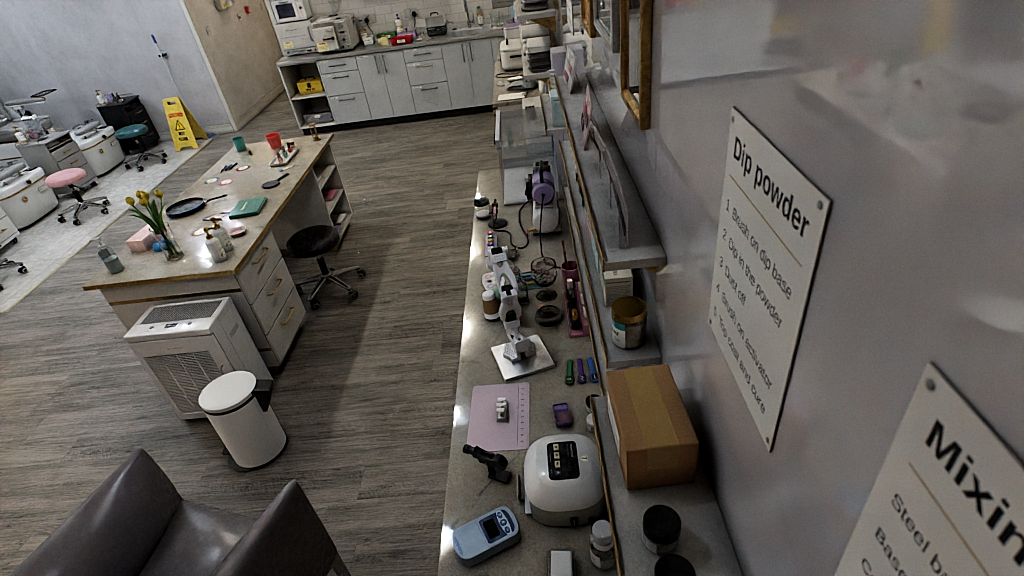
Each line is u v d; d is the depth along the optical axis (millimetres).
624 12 1034
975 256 267
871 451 375
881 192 334
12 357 3814
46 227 5623
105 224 5500
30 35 6820
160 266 2945
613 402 835
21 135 5823
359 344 3463
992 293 259
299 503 1777
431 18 6459
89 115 7400
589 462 1352
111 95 7251
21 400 3423
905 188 312
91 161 6532
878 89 327
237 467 2766
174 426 3074
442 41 6338
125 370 3540
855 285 373
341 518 2472
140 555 1840
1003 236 249
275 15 6429
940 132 281
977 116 257
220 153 6869
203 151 7017
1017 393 251
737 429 657
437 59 6472
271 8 6664
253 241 3049
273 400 3146
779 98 457
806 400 466
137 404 3261
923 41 286
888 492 355
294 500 1753
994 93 246
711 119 634
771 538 582
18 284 4684
